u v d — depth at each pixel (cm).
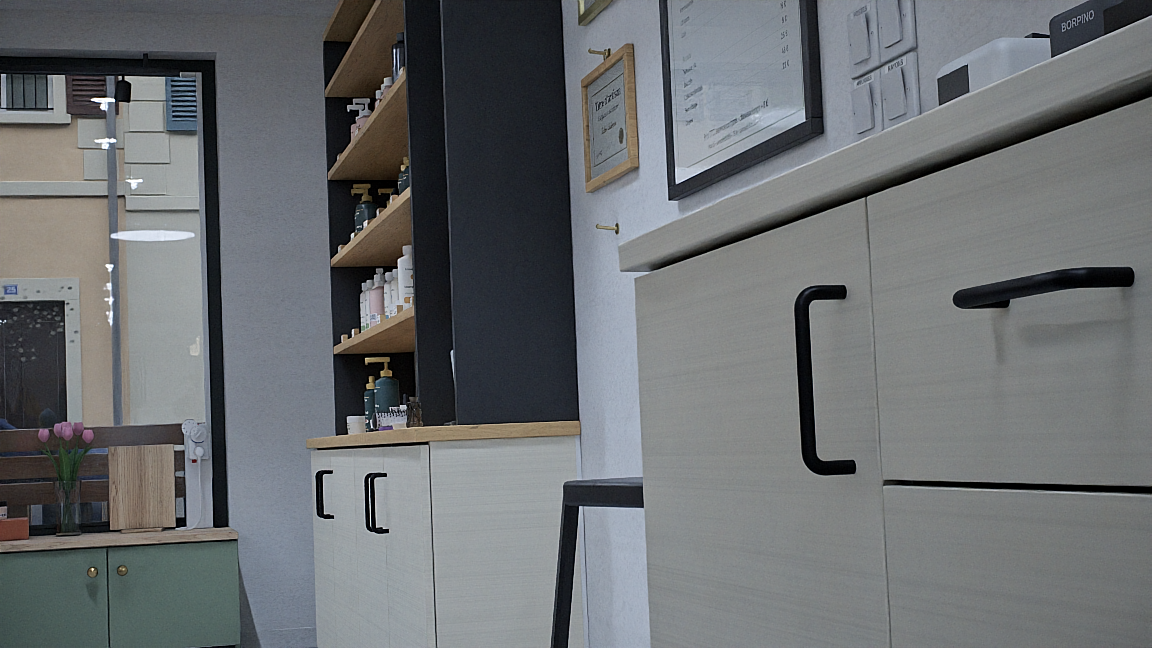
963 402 106.6
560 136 355.9
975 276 104.8
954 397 107.8
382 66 502.7
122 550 551.4
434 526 342.5
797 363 122.3
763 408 139.5
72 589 546.3
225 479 613.1
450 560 342.8
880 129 210.2
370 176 537.2
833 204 128.6
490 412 347.4
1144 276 87.7
